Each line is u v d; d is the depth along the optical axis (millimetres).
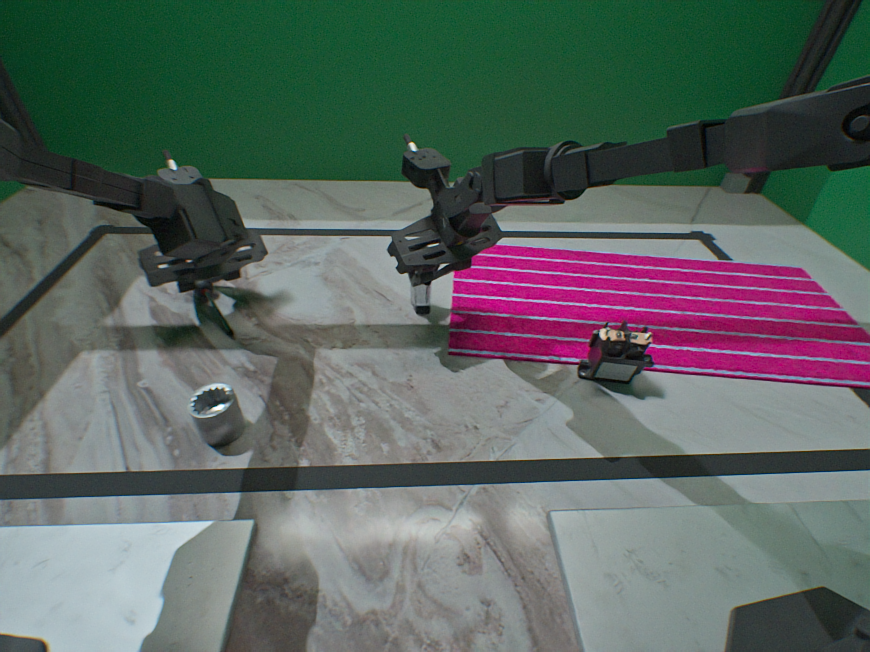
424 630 349
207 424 445
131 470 444
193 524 394
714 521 414
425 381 550
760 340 628
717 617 353
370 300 672
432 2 801
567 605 366
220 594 353
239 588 362
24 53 819
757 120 200
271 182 986
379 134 946
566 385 554
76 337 587
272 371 554
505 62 869
